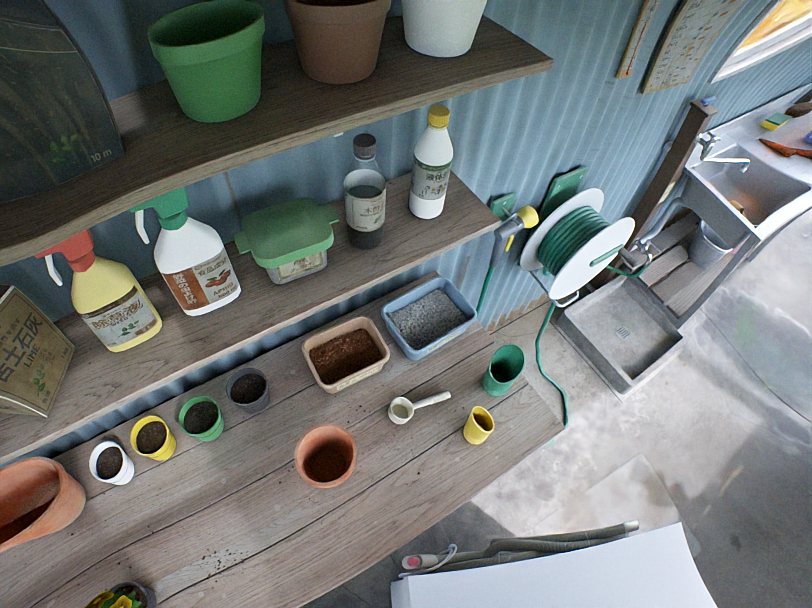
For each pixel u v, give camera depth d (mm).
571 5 819
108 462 885
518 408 1081
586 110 1147
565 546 896
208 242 604
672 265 2226
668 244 2307
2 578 812
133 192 401
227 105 447
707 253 2126
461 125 921
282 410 1040
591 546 892
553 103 1059
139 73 498
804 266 2560
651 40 1049
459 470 991
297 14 439
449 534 1632
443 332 1128
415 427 1038
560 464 1802
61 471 793
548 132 1131
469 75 545
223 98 438
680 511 1694
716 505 1708
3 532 809
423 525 923
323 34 453
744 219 1551
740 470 1798
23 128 353
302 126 466
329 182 829
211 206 734
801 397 2027
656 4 919
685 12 1005
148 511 885
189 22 439
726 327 2241
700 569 1569
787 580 1594
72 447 961
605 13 884
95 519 859
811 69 1941
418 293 1171
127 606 697
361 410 1052
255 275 747
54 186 400
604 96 1144
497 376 1120
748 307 2332
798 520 1709
